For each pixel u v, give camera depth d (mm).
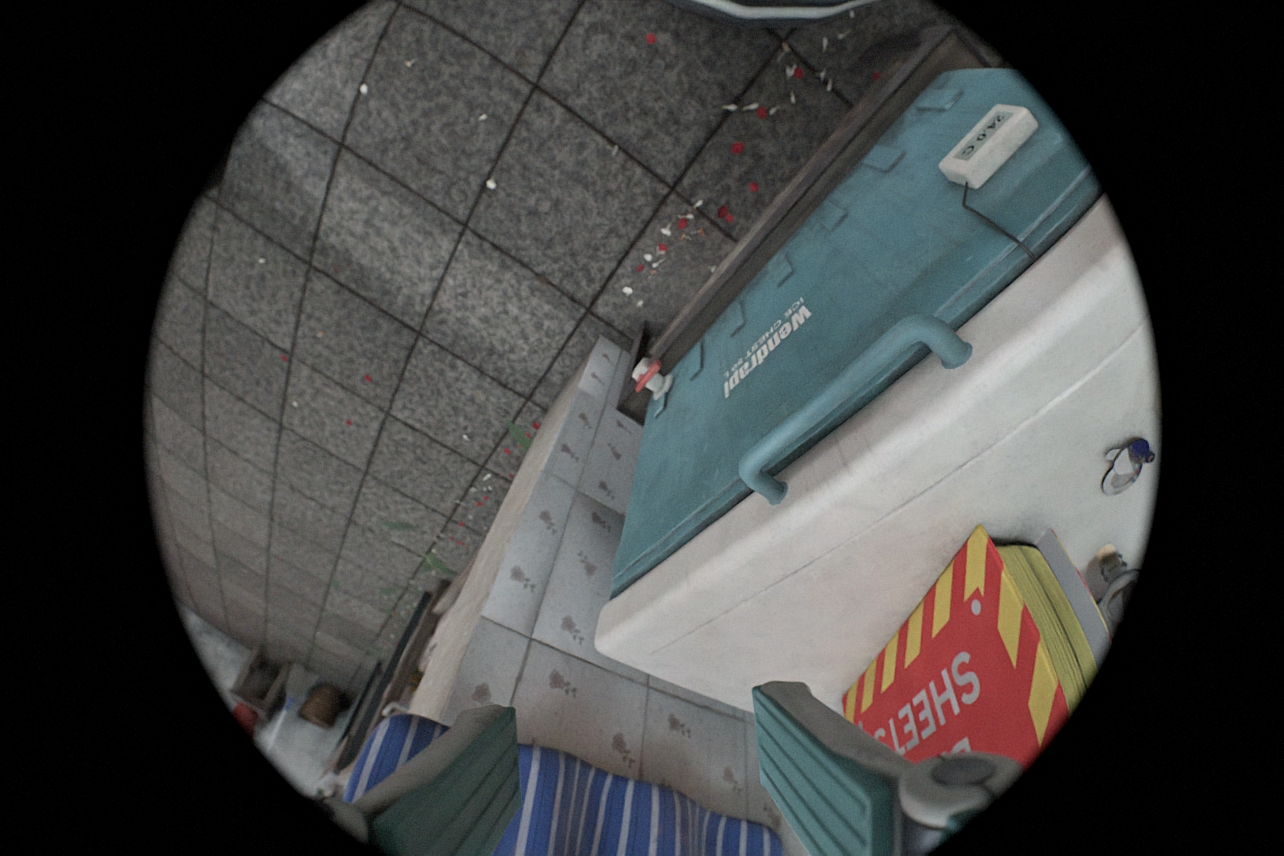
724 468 354
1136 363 176
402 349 1051
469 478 1298
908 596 294
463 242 884
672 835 355
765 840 408
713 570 303
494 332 1002
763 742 97
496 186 813
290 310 1009
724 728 521
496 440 1198
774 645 345
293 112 735
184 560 1969
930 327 204
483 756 78
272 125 747
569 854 313
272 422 1247
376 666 2231
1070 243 182
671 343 637
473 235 874
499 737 88
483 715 92
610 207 822
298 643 2315
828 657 352
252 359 1110
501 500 1342
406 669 1366
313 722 2588
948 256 256
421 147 777
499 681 408
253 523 1601
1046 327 180
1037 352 185
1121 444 204
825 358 323
